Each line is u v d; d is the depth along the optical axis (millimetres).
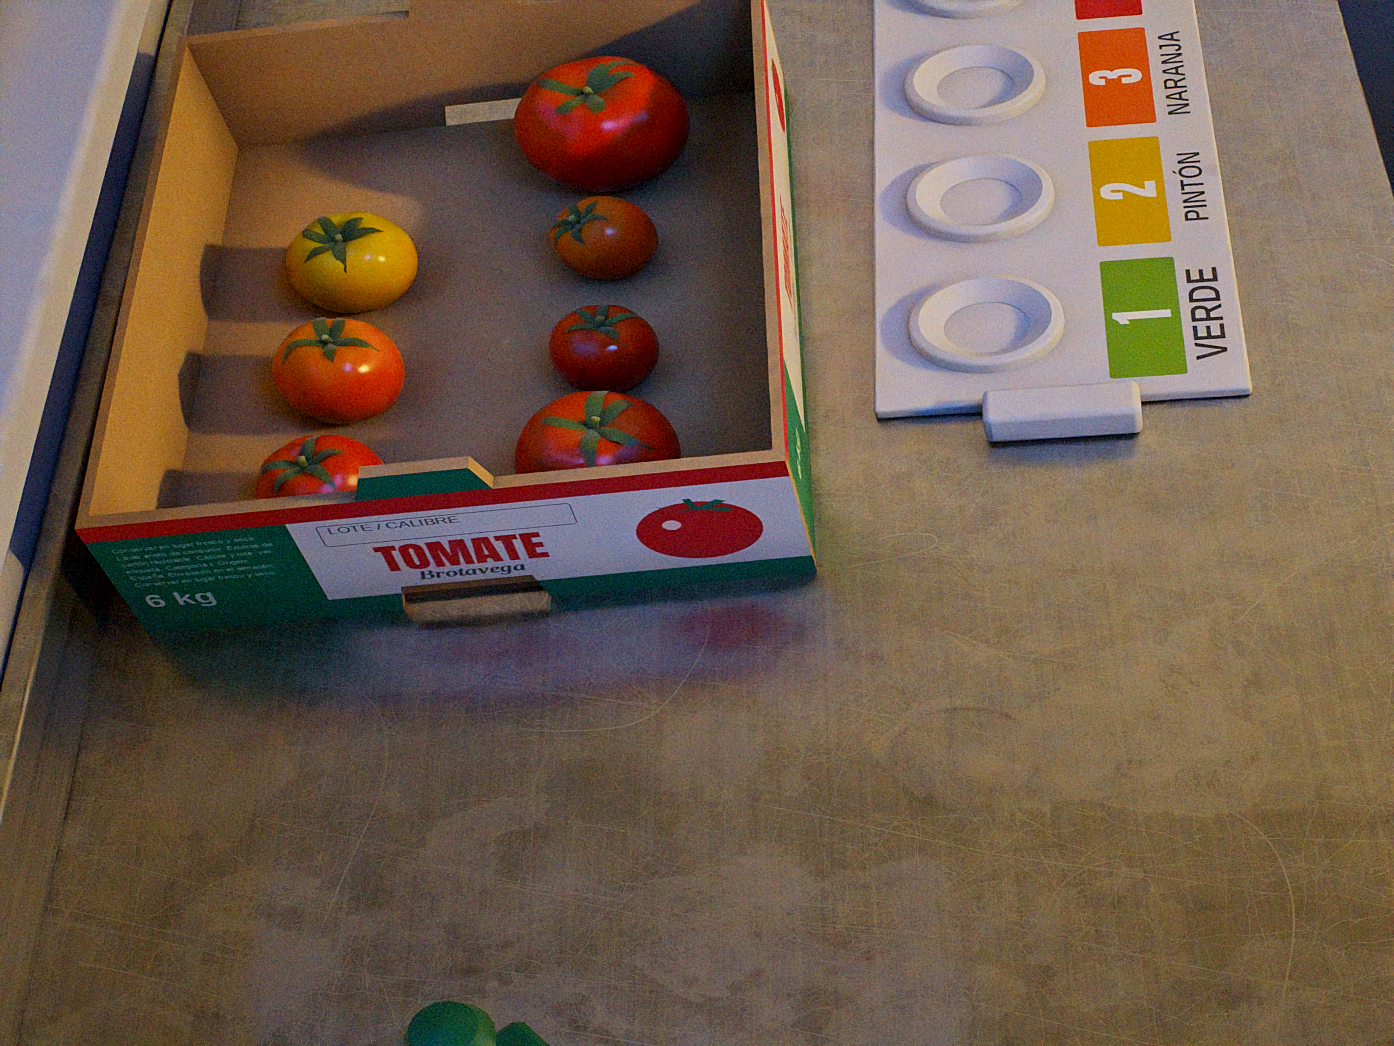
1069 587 1162
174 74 1371
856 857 1076
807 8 1487
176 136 1349
